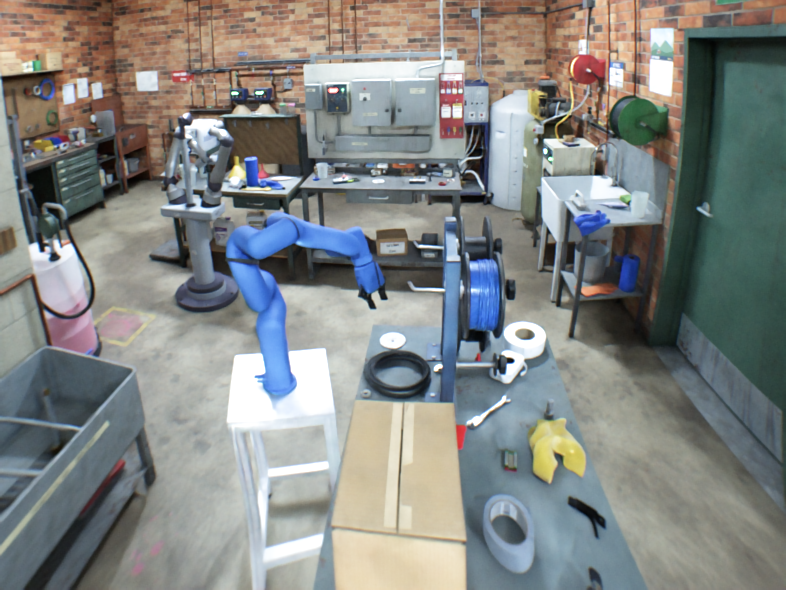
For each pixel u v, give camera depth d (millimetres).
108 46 6223
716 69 2058
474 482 921
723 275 1947
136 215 5035
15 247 1631
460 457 1000
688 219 2239
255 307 1277
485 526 790
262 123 4012
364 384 1319
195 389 2237
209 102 6225
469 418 1139
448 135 3724
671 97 2342
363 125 3675
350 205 5421
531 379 1278
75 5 5437
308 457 1803
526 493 883
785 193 1576
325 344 2739
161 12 6147
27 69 4453
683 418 1853
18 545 1110
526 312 2971
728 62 1947
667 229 2343
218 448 1829
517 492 887
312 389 1339
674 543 1416
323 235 1420
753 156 1765
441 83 3641
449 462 738
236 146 4085
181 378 2320
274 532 1454
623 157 3068
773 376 1645
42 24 4840
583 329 2674
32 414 1591
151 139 6471
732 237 1896
